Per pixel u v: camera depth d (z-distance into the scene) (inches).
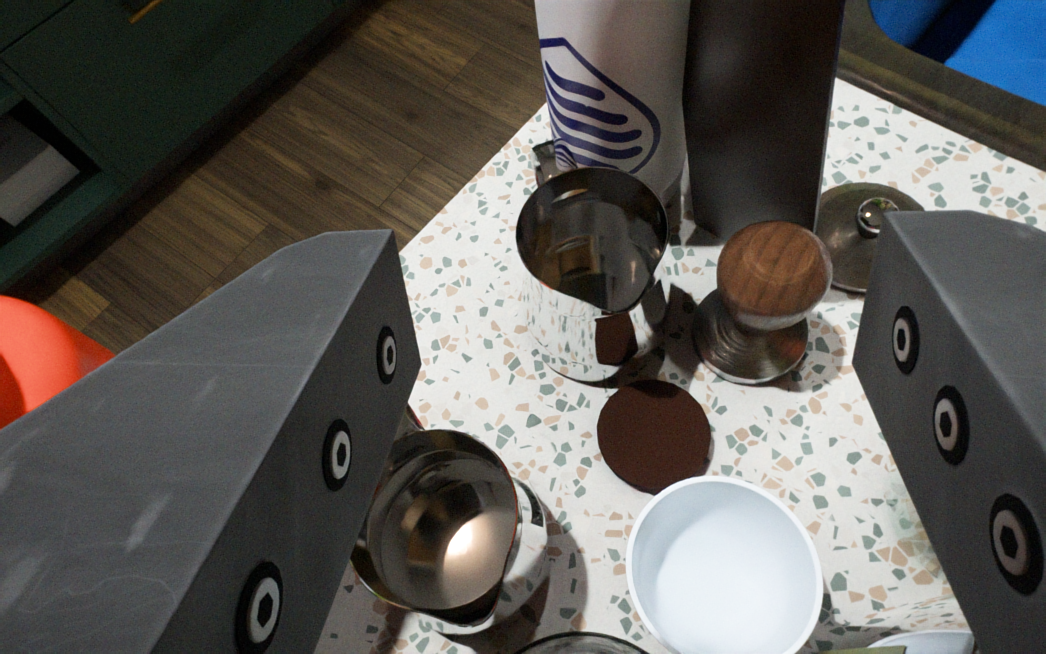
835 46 10.05
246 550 2.62
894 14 21.94
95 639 2.18
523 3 69.63
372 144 65.04
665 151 14.52
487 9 69.86
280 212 63.17
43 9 49.19
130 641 2.16
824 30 9.99
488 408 15.43
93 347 8.58
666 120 13.67
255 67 63.25
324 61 69.53
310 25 65.12
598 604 13.66
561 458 14.82
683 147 15.16
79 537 2.51
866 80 17.49
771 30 10.68
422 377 15.90
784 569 12.73
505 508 14.36
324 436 3.27
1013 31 25.59
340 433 3.40
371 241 4.15
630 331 13.65
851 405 14.61
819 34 10.10
